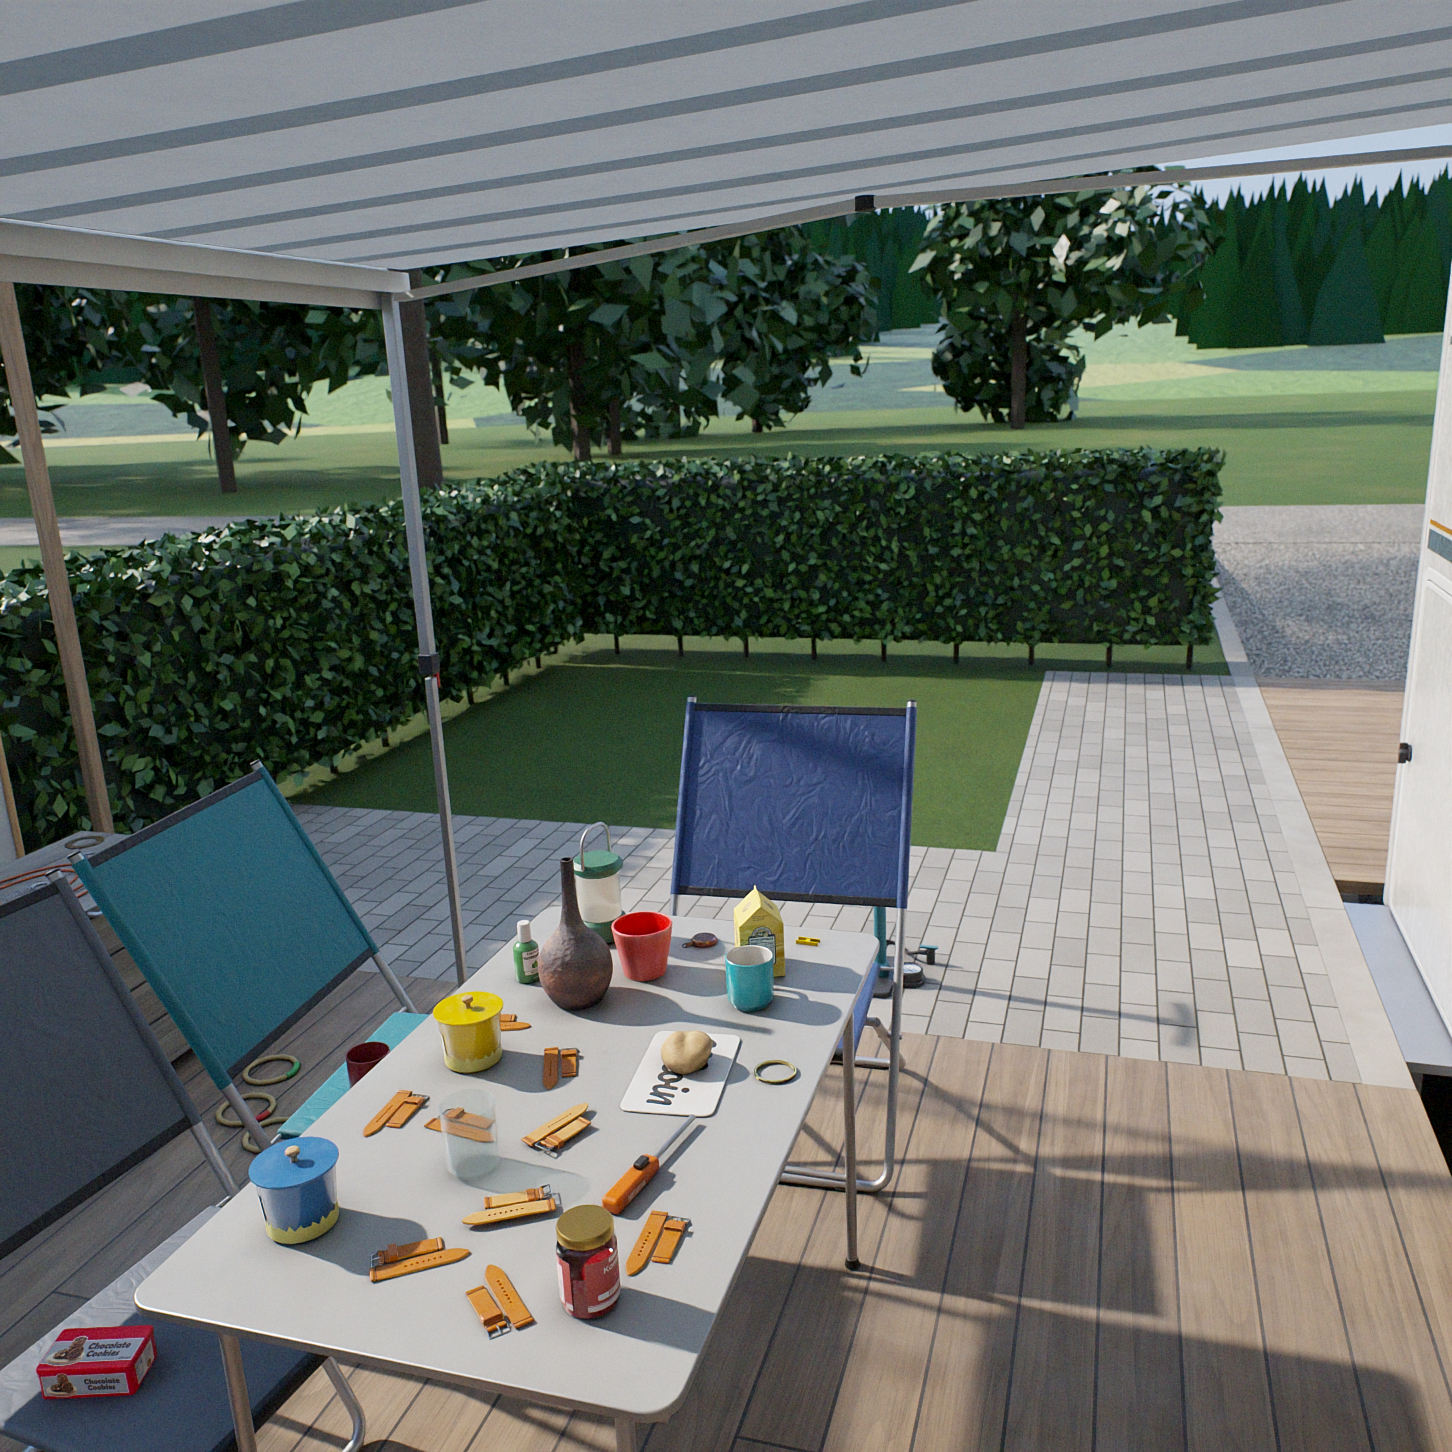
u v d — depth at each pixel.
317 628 5.523
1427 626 3.725
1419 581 3.862
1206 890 4.264
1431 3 1.529
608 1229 1.429
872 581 7.588
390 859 4.861
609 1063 1.983
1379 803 5.021
